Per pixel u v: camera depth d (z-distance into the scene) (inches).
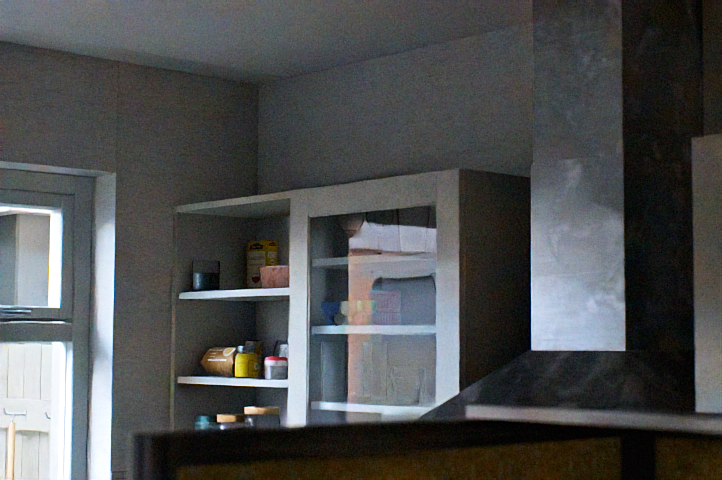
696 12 113.08
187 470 62.21
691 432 80.55
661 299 107.10
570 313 107.73
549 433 77.44
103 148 145.09
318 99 151.50
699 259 97.54
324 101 150.69
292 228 133.08
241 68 150.71
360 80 146.30
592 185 106.81
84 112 143.74
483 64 132.61
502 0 120.33
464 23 129.02
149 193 148.79
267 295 137.41
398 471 71.30
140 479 59.78
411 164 139.50
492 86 131.53
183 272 149.95
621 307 104.00
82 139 143.39
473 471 75.21
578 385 102.56
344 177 147.36
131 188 147.23
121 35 134.86
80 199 148.19
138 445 59.84
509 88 129.84
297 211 132.64
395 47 139.61
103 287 146.52
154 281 148.59
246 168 158.22
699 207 97.79
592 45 107.82
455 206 116.37
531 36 128.10
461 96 134.63
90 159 143.92
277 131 156.80
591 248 106.52
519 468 77.84
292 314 132.30
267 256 152.77
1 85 137.28
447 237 116.88
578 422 69.09
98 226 148.05
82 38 136.28
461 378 115.06
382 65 143.76
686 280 109.62
